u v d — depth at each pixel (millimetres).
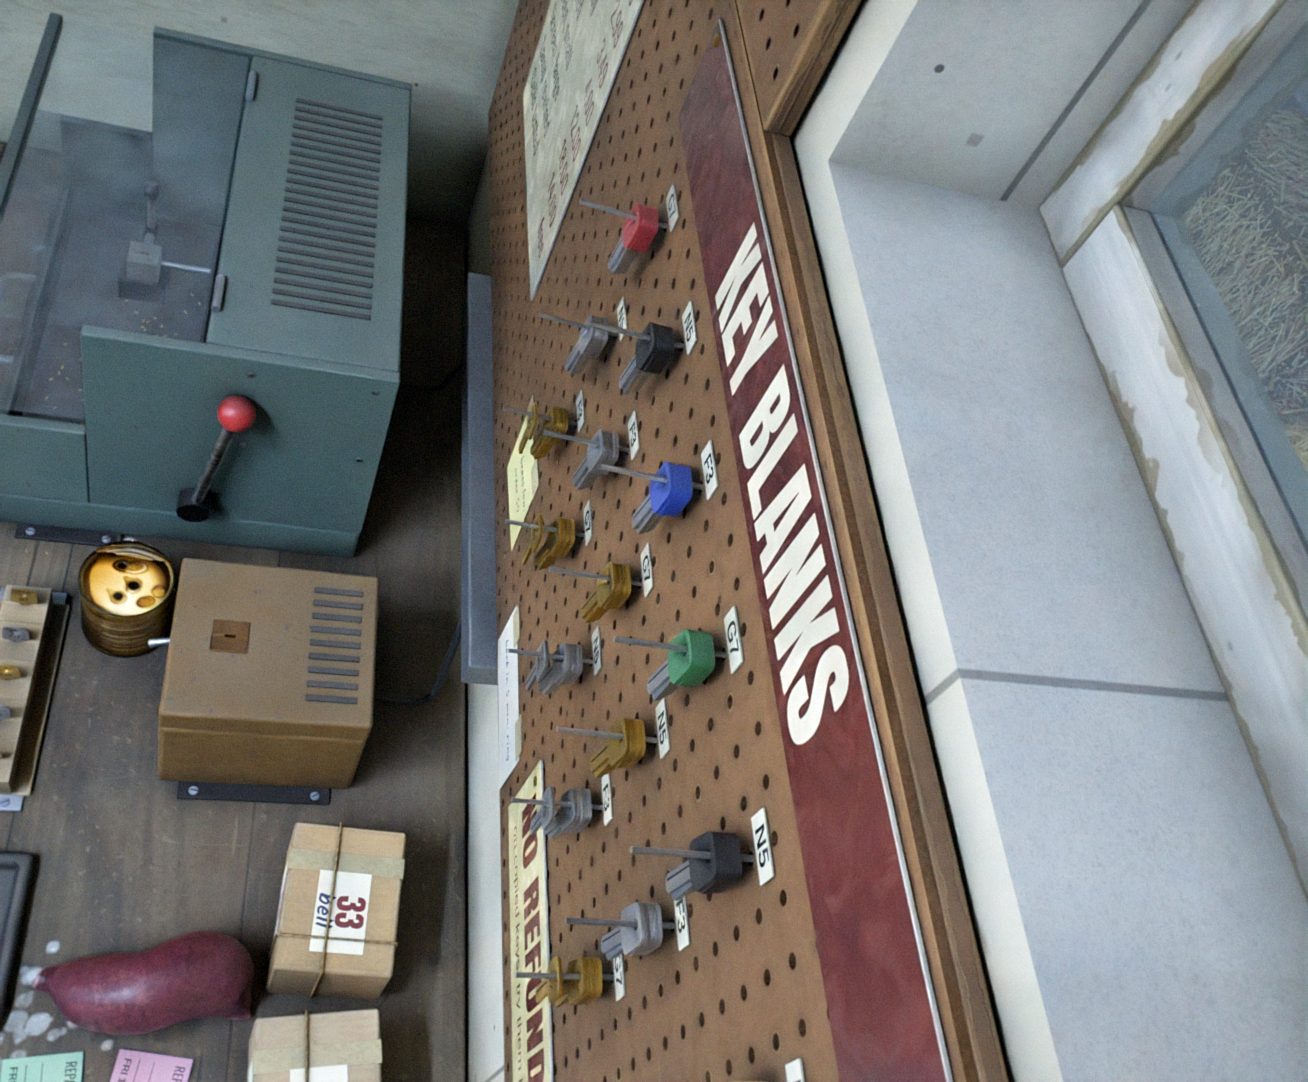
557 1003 711
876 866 427
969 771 420
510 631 1046
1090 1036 369
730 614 584
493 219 1387
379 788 1205
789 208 592
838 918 448
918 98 564
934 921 397
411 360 1531
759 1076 501
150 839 1109
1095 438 535
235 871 1117
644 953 609
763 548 552
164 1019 979
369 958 1035
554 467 966
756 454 572
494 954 1052
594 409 871
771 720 530
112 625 1146
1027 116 577
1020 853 398
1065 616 467
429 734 1255
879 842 427
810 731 487
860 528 486
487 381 1277
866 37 565
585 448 882
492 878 1093
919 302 549
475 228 1641
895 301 544
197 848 1118
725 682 584
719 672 592
